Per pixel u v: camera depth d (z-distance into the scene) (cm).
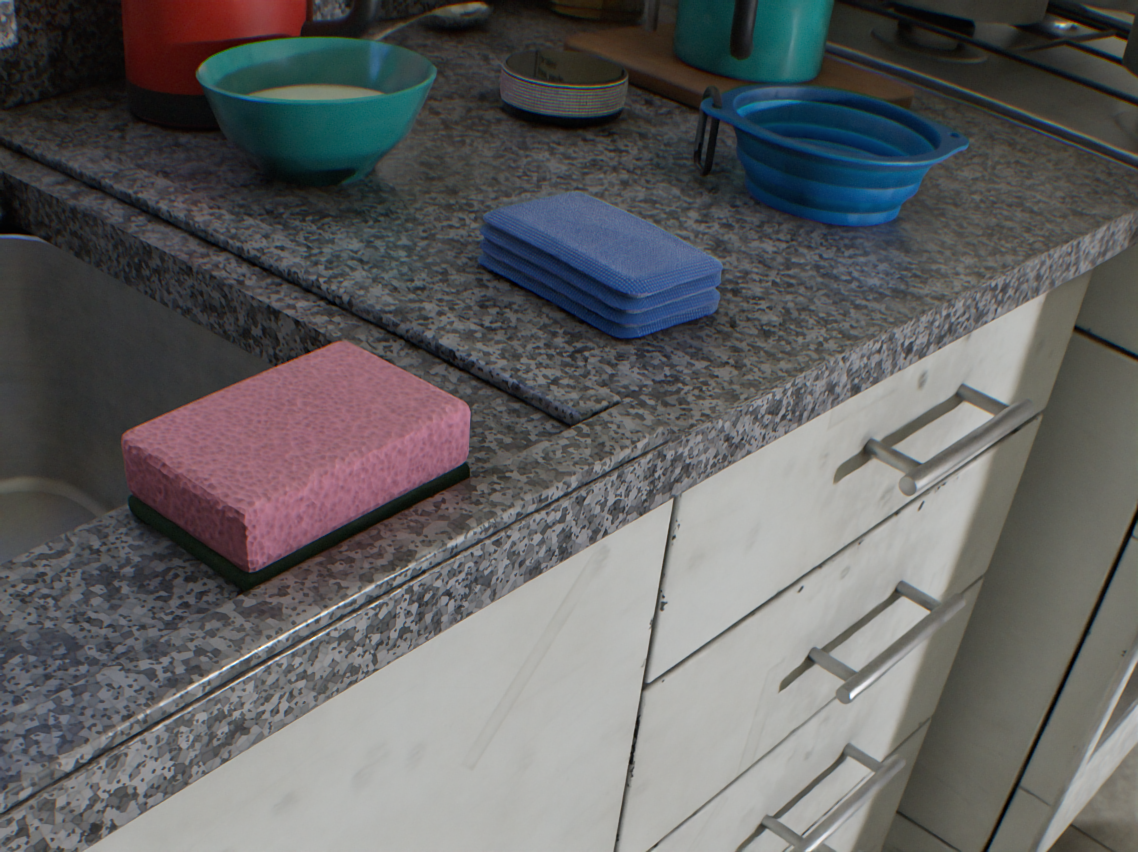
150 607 39.8
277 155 61.1
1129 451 97.9
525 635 55.6
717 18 77.7
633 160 70.9
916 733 116.2
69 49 71.6
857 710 98.4
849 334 57.8
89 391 68.5
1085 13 104.7
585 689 62.6
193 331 59.7
